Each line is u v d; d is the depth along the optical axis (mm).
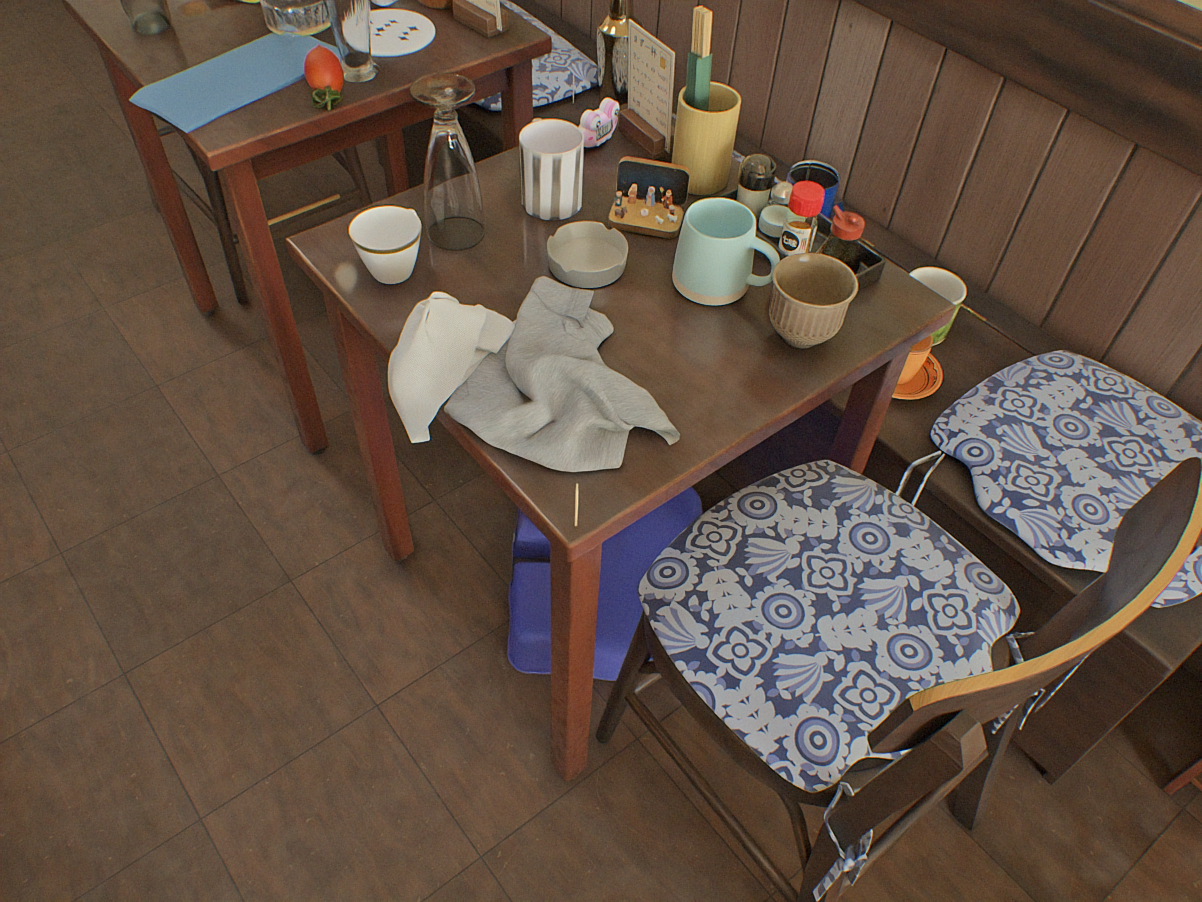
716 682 1080
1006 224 1516
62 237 2304
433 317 1047
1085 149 1358
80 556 1727
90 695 1557
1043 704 1362
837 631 1119
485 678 1597
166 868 1389
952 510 1368
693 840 1438
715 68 1866
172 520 1783
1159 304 1379
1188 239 1304
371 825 1438
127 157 2525
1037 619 1335
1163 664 1170
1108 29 1239
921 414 1421
